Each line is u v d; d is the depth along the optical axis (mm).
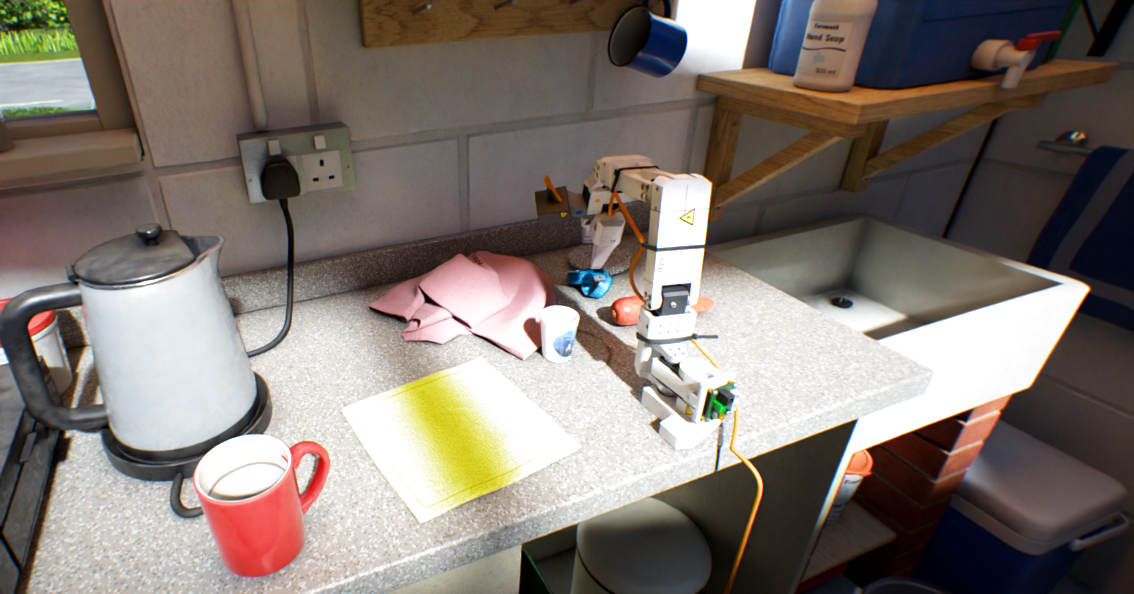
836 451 861
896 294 1285
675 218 605
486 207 1000
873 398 701
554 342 750
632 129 1036
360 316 885
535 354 786
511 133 955
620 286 941
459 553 543
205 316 584
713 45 1019
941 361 937
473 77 890
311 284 923
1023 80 884
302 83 806
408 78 855
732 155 1097
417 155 914
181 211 823
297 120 826
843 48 820
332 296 942
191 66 749
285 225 888
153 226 573
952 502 1306
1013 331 978
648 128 1048
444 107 894
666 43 857
